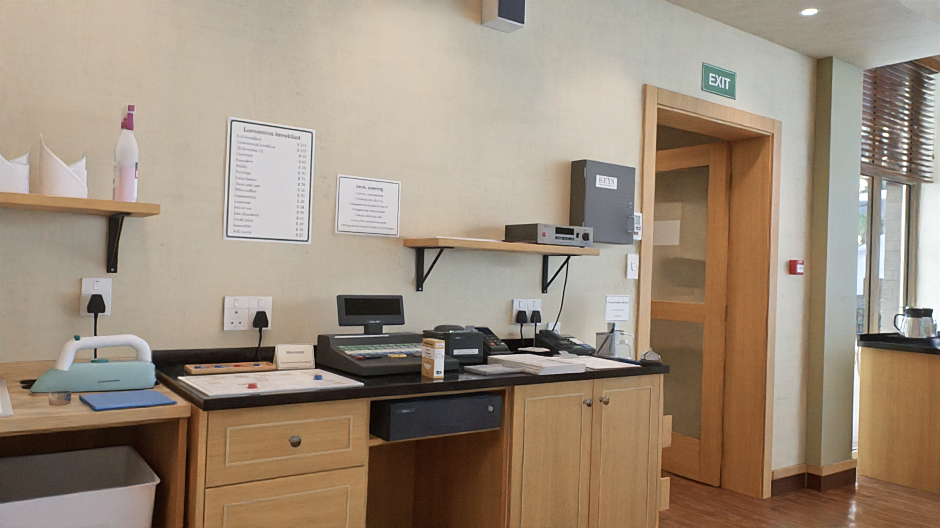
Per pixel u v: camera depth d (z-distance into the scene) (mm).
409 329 2671
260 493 1764
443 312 2760
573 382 2385
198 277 2222
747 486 4089
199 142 2220
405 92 2651
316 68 2444
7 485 1862
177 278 2186
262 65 2334
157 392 1782
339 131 2496
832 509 3881
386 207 2605
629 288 3378
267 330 2353
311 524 1843
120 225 1973
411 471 2669
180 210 2189
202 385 1814
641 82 3413
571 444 2383
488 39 2874
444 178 2756
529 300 3001
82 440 2028
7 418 1473
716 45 3753
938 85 5480
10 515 1538
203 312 2232
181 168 2189
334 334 2322
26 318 1956
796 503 3964
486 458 2310
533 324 3016
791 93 4178
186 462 1760
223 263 2267
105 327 2071
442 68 2746
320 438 1856
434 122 2727
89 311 2015
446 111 2759
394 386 1950
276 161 2361
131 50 2104
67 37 2007
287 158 2383
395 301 2440
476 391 2174
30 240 1960
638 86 3401
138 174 2118
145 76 2127
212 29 2239
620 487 2525
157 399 1683
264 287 2345
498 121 2908
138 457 1917
